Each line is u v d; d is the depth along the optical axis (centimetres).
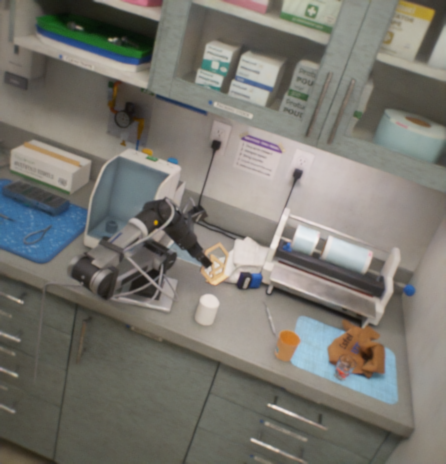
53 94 184.9
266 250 179.8
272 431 143.4
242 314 147.2
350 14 116.6
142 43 154.6
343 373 131.3
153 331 135.7
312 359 137.9
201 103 135.6
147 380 148.5
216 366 138.7
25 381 164.3
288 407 137.9
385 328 159.3
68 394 161.1
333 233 177.8
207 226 186.3
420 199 164.3
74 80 180.2
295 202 176.8
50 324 149.7
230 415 145.3
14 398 169.8
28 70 172.3
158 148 182.5
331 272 157.6
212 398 144.3
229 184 180.8
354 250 164.5
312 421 132.5
